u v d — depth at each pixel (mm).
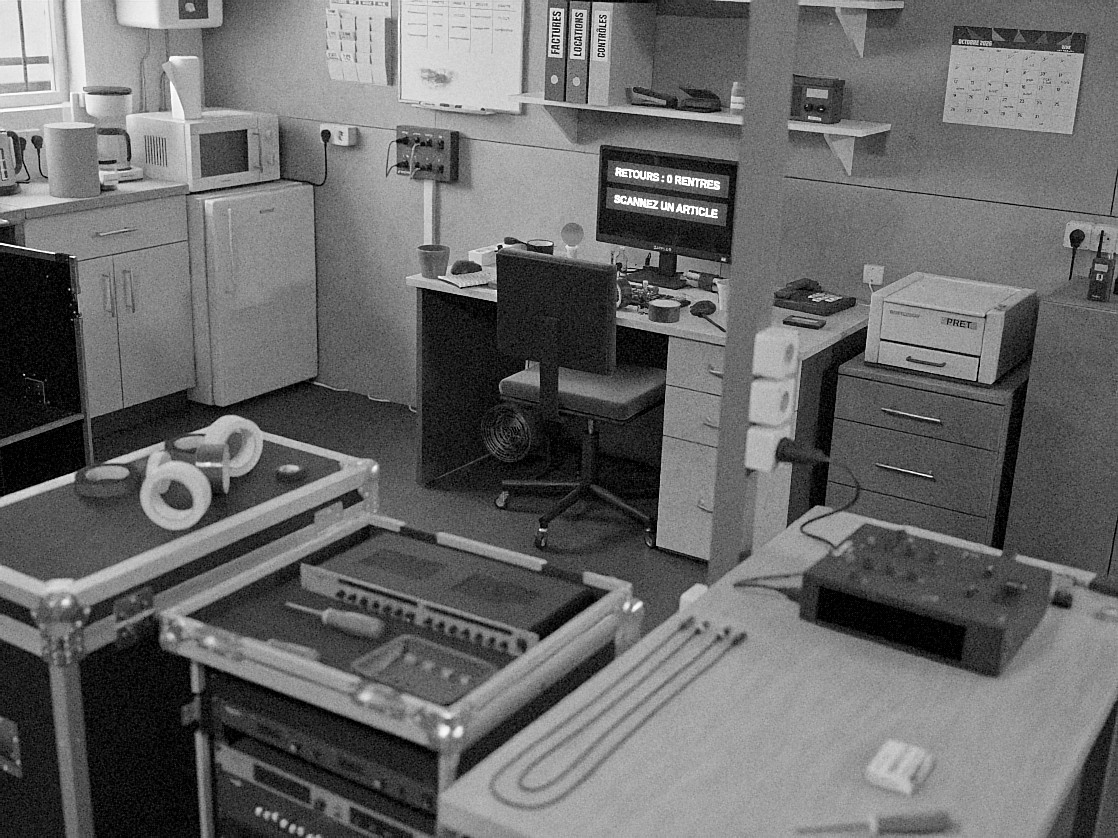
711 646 2096
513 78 4899
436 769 2002
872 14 4161
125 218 4937
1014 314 3850
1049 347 3701
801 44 4305
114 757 2319
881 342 3923
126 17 5236
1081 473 3740
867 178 4301
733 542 2457
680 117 4319
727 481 2431
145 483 2403
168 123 5147
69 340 3905
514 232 5079
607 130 4758
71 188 4744
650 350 4760
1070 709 1952
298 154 5555
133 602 2281
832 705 1940
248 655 2070
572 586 2302
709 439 4060
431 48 5057
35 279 3905
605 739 1835
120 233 4932
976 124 4074
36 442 4093
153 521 2457
